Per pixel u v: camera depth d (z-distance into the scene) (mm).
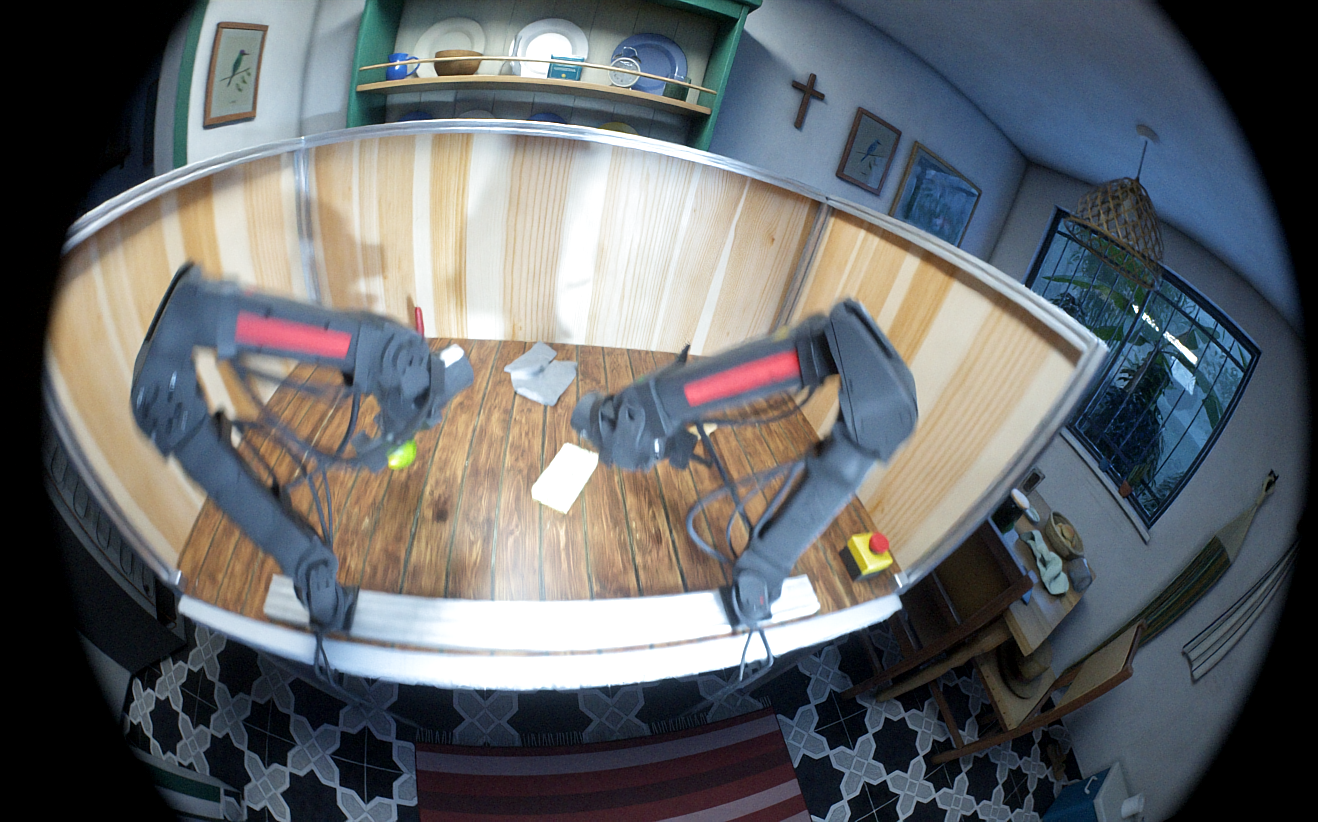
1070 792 529
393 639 354
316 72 567
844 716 1081
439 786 631
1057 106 615
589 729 927
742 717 1046
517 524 560
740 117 1119
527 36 768
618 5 765
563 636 429
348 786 492
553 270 874
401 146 569
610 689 1050
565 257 860
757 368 325
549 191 746
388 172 596
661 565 571
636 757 883
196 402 127
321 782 449
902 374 280
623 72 801
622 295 961
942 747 954
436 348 859
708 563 593
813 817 764
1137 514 853
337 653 311
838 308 282
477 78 708
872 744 988
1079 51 284
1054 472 1328
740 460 809
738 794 824
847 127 1172
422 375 351
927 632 950
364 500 495
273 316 177
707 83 960
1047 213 1245
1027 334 429
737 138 1173
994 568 737
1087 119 533
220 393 388
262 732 441
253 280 444
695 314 1045
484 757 756
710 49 921
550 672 404
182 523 261
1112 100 338
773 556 411
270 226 454
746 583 436
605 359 994
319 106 666
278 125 560
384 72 673
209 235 276
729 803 797
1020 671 790
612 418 451
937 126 1164
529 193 737
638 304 988
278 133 580
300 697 620
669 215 848
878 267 747
